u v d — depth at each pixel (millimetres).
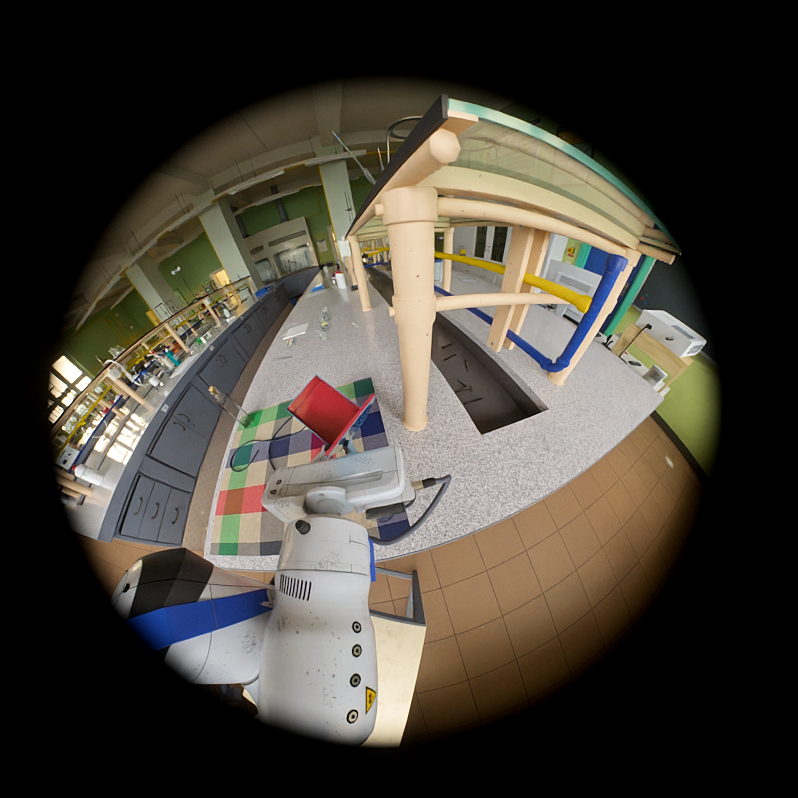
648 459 792
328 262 4990
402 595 743
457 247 3324
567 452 331
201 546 809
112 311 2627
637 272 761
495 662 404
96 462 546
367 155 2455
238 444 481
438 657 487
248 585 96
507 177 94
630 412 344
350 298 1266
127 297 2986
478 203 125
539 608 532
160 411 795
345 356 703
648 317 353
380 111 1018
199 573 68
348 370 638
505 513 288
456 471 362
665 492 572
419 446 413
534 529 829
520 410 544
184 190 1108
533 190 100
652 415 987
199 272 3964
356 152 1694
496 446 381
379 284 1842
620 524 632
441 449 400
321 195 3564
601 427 345
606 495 790
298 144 1476
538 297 232
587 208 101
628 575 415
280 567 101
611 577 465
